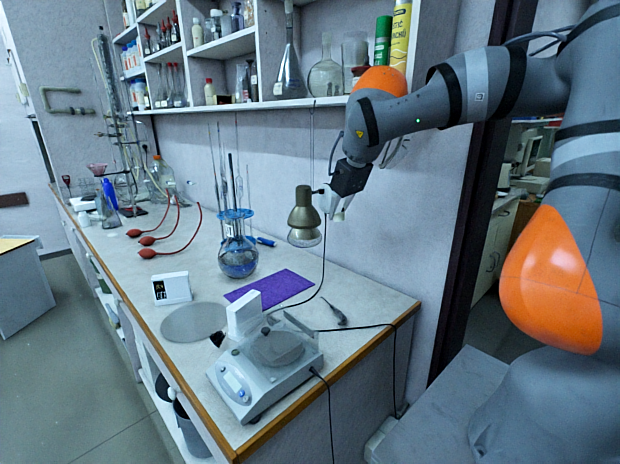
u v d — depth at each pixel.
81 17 2.028
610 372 0.428
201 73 1.492
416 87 0.709
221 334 0.810
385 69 0.636
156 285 0.987
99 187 2.344
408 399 1.212
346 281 1.146
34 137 2.845
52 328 2.153
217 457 0.716
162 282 0.989
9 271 2.059
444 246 0.940
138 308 0.998
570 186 0.451
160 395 1.358
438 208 0.923
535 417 0.477
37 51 1.928
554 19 3.044
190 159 2.170
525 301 0.432
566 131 0.484
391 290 1.083
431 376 1.089
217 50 1.322
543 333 0.425
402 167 0.976
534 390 0.486
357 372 0.856
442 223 0.926
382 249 1.118
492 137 0.786
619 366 0.414
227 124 1.686
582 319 0.390
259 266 1.270
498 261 2.212
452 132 0.839
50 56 1.974
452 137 0.842
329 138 1.170
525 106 0.570
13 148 2.845
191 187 2.285
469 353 0.827
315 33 1.093
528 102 0.563
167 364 0.776
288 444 0.703
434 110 0.582
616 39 0.431
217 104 1.349
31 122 2.805
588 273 0.392
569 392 0.454
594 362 0.452
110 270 1.252
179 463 1.300
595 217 0.414
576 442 0.443
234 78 1.527
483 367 0.781
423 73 0.714
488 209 0.928
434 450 0.589
